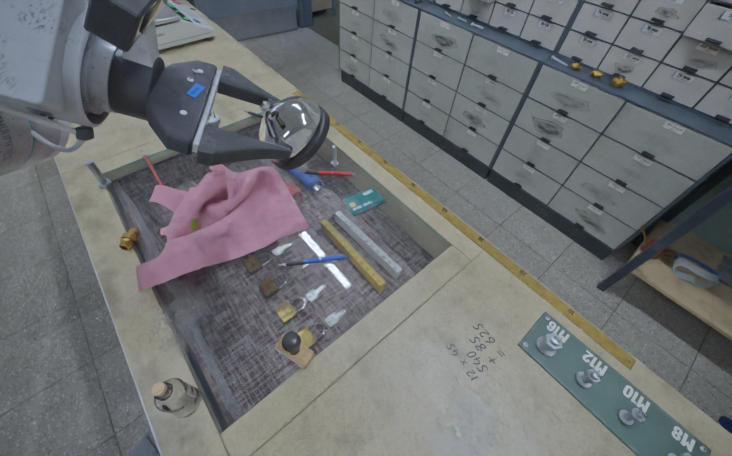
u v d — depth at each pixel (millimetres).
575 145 1550
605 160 1479
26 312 1457
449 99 1999
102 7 203
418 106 2233
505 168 1921
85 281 1562
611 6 1280
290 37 3342
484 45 1664
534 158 1747
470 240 670
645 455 446
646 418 443
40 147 360
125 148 810
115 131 850
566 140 1571
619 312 1562
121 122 875
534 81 1560
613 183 1498
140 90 277
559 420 472
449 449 445
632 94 1331
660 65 1268
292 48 3188
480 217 1907
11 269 1587
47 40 224
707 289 1410
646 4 1218
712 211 1141
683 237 1588
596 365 519
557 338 508
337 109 2554
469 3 1734
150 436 1188
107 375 1309
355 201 726
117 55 270
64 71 243
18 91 220
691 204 1531
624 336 1489
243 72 1066
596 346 542
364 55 2415
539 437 458
